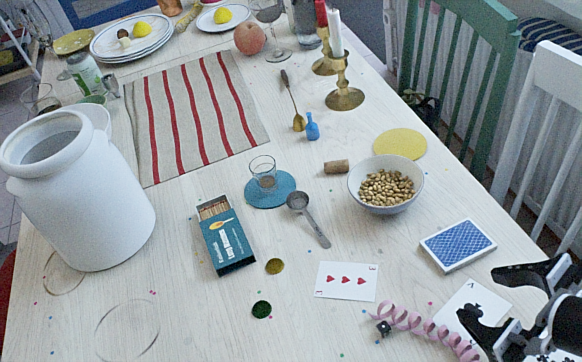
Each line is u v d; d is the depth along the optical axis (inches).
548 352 18.12
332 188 33.09
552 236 59.37
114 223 30.18
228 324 27.28
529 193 54.87
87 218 28.83
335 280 27.82
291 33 49.71
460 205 29.85
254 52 47.37
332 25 34.86
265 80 44.42
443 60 63.52
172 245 32.38
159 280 30.51
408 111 37.20
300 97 41.40
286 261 29.55
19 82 120.59
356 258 28.66
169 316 28.46
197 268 30.57
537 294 24.83
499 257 26.77
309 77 43.29
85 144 27.73
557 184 33.47
